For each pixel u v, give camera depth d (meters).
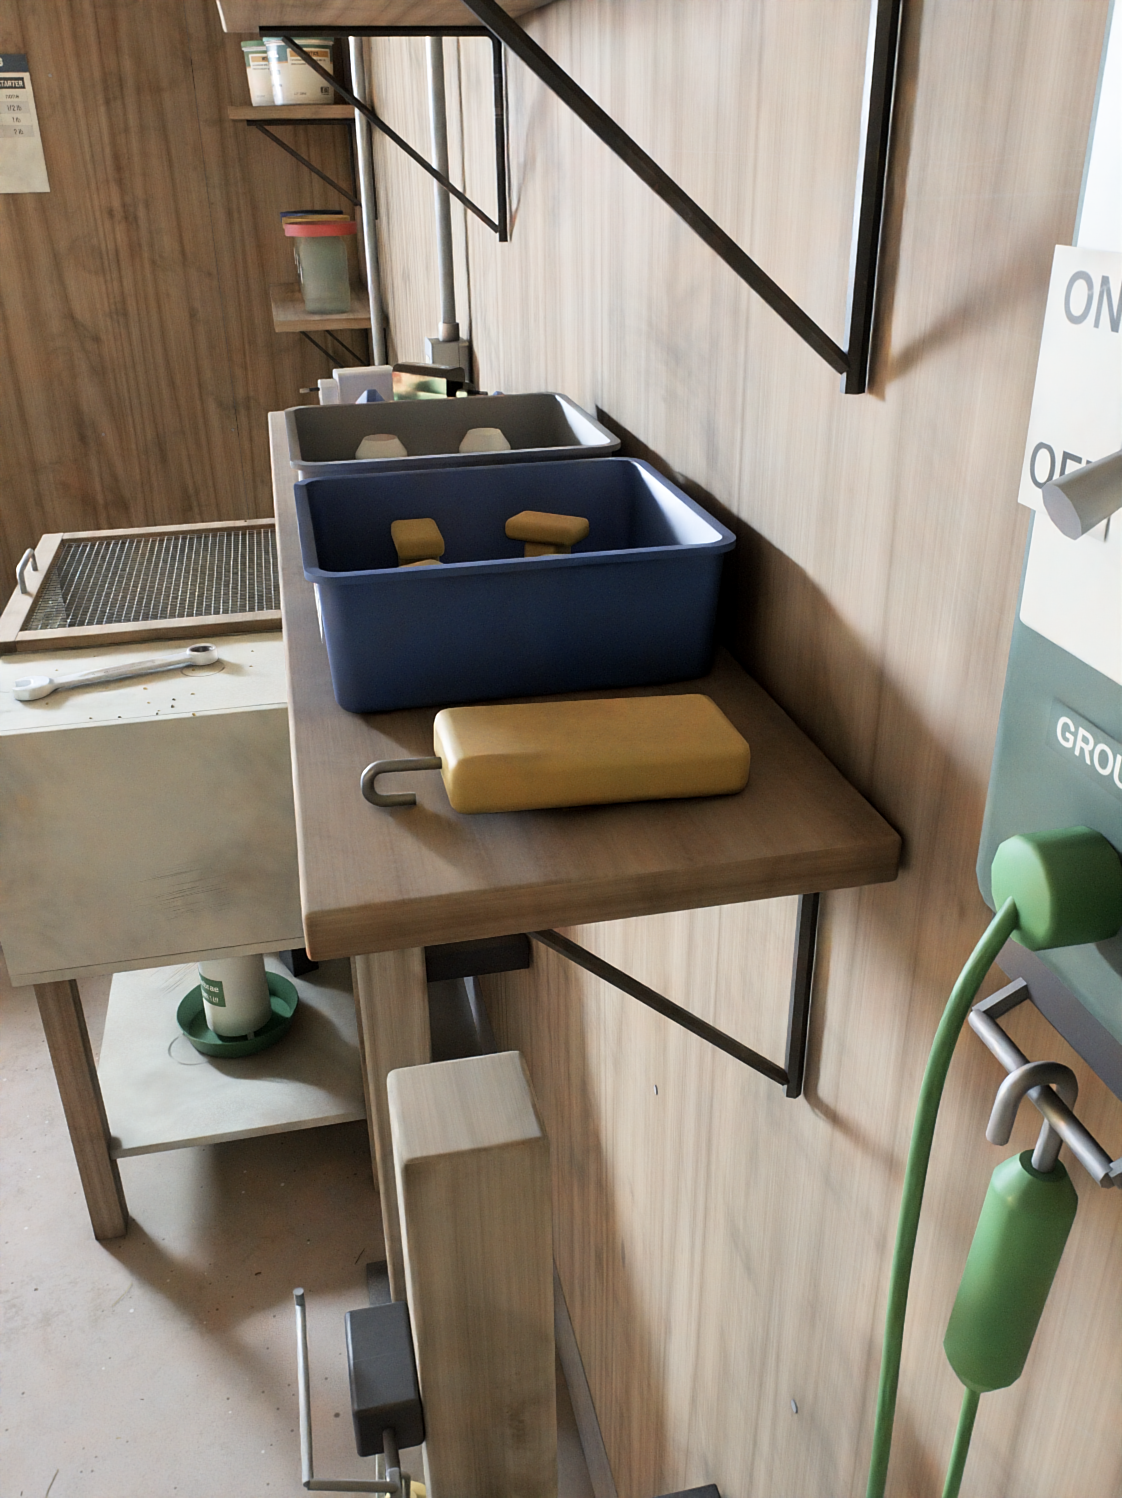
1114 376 0.229
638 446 0.838
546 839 0.507
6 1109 2.135
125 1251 1.860
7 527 3.210
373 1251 1.854
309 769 0.566
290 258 3.083
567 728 0.531
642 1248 1.102
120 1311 1.765
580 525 0.715
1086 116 0.354
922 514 0.471
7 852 1.561
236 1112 1.894
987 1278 0.334
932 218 0.441
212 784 1.581
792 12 0.534
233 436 3.234
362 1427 0.724
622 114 0.791
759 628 0.652
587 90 0.867
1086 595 0.245
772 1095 0.713
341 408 0.932
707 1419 0.941
